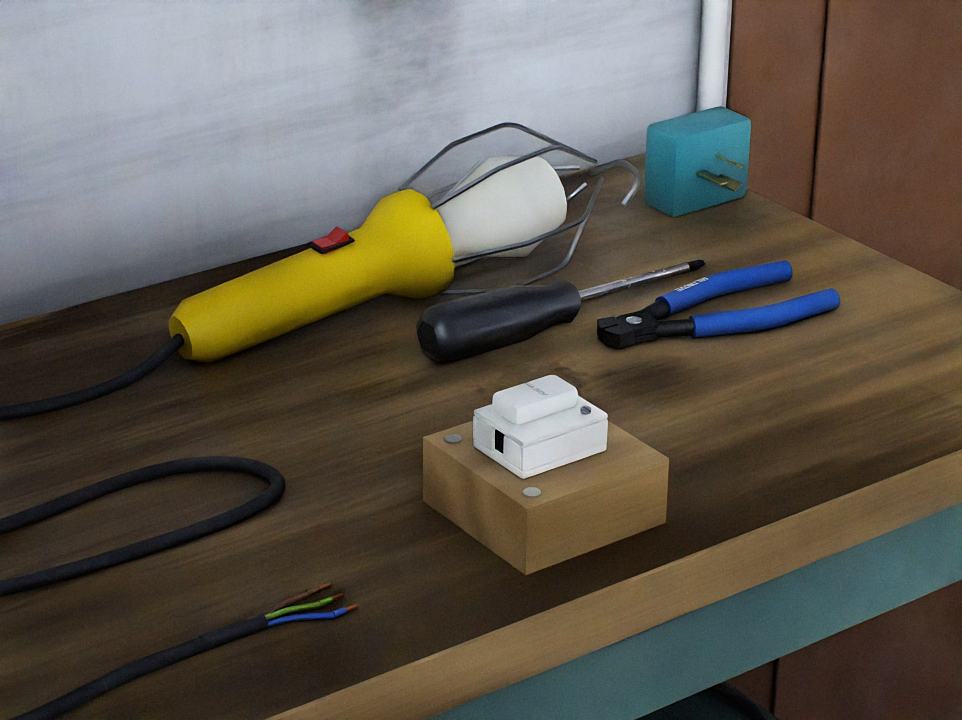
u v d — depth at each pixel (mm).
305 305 1234
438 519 1088
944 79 1648
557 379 1076
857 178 1633
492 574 1045
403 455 1143
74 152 1262
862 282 1327
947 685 1926
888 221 1669
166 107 1286
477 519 1067
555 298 1260
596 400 1196
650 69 1486
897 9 1593
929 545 1189
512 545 1048
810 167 1606
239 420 1173
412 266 1260
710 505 1101
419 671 984
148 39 1263
